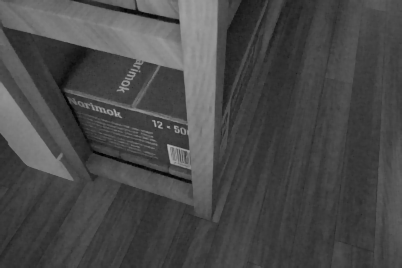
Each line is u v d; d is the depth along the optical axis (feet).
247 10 2.063
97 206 2.139
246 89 2.269
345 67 2.879
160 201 2.160
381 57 2.953
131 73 1.745
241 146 2.407
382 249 1.990
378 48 3.021
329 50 3.003
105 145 2.029
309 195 2.189
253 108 2.611
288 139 2.444
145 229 2.054
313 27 3.190
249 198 2.175
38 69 1.466
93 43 1.144
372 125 2.521
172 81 1.714
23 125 1.778
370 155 2.368
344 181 2.249
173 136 1.695
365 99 2.670
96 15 1.090
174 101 1.636
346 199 2.174
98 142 2.027
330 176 2.270
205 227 2.063
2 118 1.796
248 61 1.970
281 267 1.929
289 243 2.008
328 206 2.145
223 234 2.038
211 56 0.996
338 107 2.621
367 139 2.447
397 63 2.910
